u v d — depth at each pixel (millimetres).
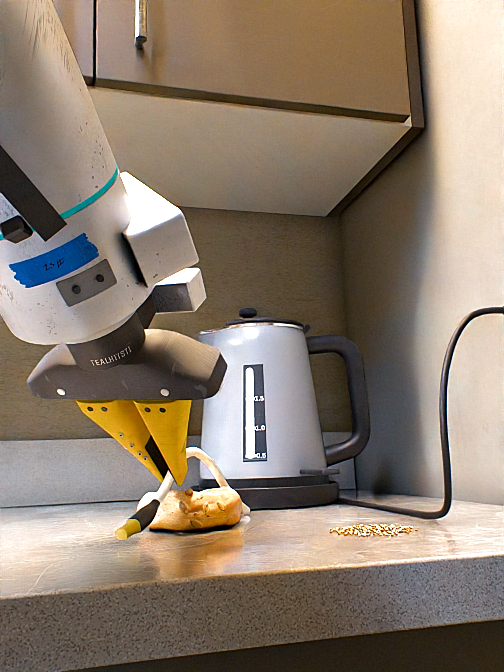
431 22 787
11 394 879
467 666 371
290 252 1034
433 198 772
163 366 391
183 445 468
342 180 923
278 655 344
